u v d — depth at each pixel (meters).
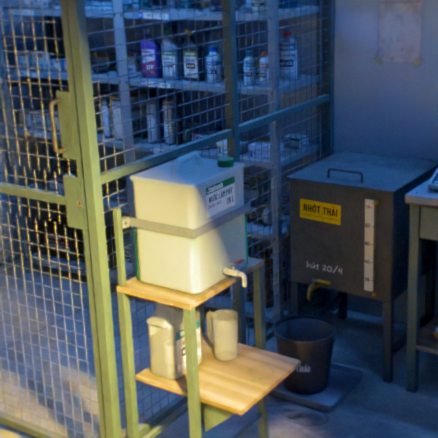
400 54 3.891
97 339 2.993
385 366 3.682
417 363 3.587
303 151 4.085
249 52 3.898
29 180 5.299
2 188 3.075
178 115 4.701
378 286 3.592
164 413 3.321
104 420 3.086
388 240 3.506
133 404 3.024
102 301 2.918
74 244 5.005
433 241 3.902
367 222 3.540
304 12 3.907
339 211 3.605
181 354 2.962
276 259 4.021
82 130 2.753
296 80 4.014
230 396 2.842
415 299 3.484
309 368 3.562
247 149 4.169
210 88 3.988
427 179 3.730
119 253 2.856
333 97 4.136
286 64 4.005
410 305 3.505
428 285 3.993
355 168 3.791
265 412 3.245
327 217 3.648
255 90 3.843
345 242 3.629
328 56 4.061
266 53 3.854
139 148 4.353
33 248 5.222
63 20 2.678
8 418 3.440
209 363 3.069
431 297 4.001
